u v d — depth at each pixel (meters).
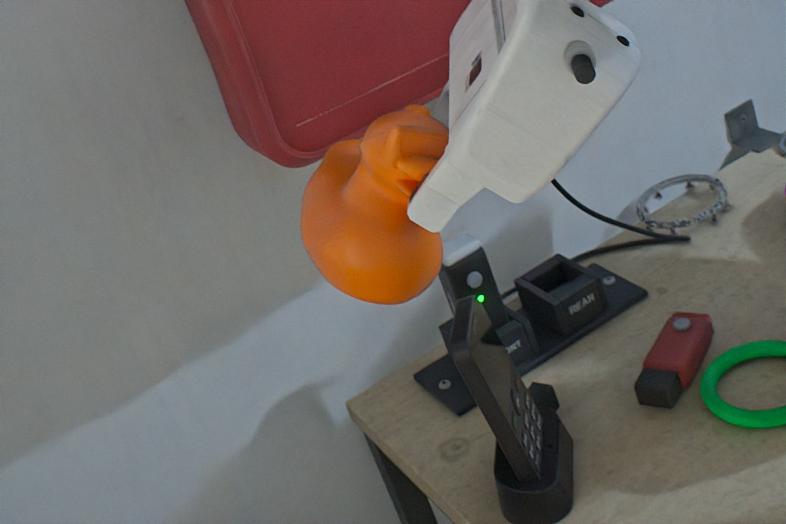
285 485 0.912
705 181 0.980
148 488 0.864
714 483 0.702
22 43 0.766
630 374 0.813
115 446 0.847
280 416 0.899
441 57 0.736
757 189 0.963
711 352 0.806
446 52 0.738
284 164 0.733
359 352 0.918
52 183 0.791
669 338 0.798
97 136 0.798
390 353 0.930
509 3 0.552
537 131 0.457
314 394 0.908
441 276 0.843
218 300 0.859
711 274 0.883
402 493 0.905
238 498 0.897
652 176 1.007
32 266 0.796
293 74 0.710
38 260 0.797
